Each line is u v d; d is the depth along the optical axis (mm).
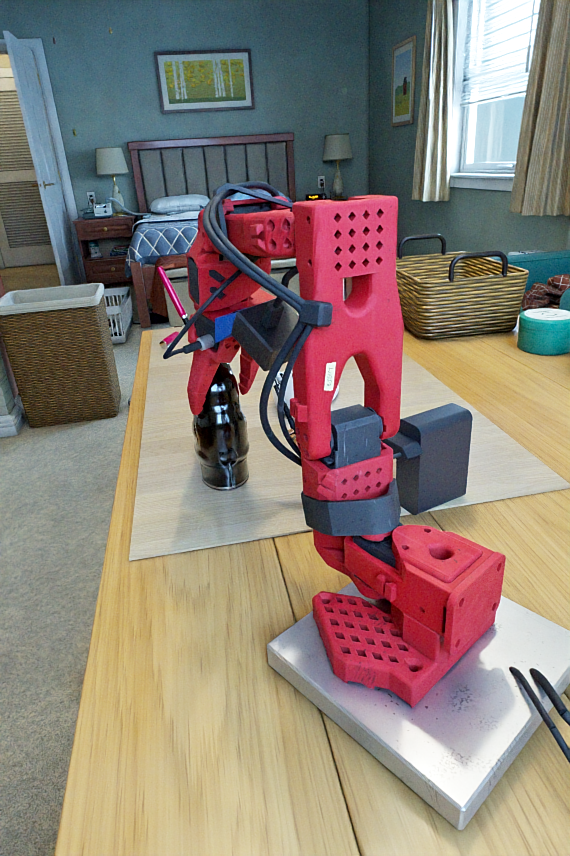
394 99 5041
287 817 272
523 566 424
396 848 257
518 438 609
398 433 469
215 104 5445
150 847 263
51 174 5135
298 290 3664
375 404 339
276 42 5341
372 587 330
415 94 4638
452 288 900
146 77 5257
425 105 4184
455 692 308
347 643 321
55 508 1933
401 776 282
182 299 3545
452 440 469
